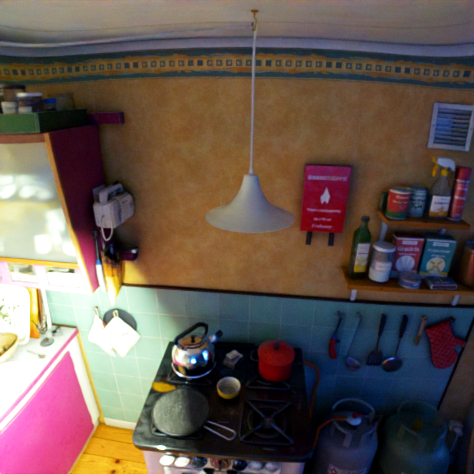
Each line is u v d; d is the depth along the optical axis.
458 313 1.454
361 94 1.162
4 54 1.225
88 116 1.258
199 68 1.190
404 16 0.745
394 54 1.093
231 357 1.490
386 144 1.219
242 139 1.273
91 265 1.292
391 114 1.176
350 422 1.497
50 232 1.181
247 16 0.825
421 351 1.557
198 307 1.598
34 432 1.395
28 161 1.043
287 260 1.454
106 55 1.201
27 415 1.346
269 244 1.433
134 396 1.904
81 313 1.698
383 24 0.825
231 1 0.689
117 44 1.169
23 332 1.589
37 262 1.255
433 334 1.476
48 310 1.721
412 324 1.502
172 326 1.661
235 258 1.479
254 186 0.915
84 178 1.208
